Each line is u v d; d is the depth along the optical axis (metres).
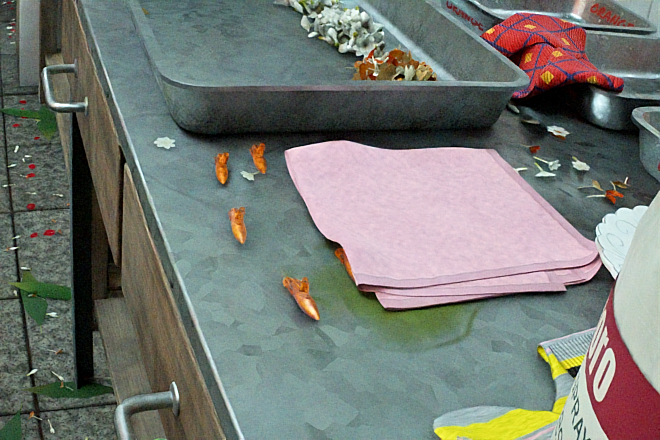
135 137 0.565
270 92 0.568
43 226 1.727
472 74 0.705
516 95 0.715
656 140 0.604
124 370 1.179
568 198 0.582
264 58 0.715
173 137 0.573
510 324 0.448
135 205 0.570
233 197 0.518
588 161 0.640
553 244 0.517
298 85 0.563
